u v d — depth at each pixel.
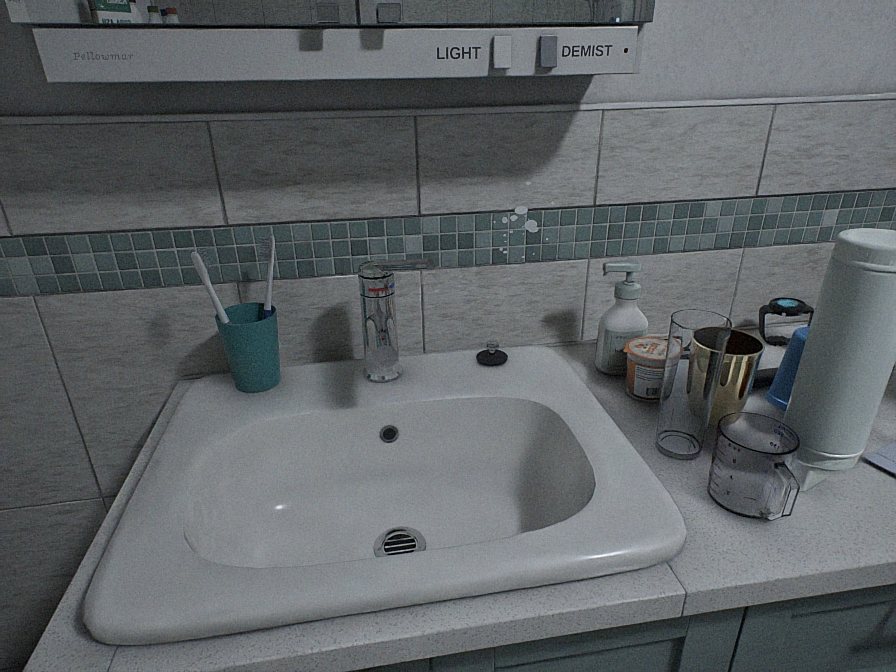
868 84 0.827
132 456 0.867
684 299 0.914
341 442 0.724
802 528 0.544
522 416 0.731
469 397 0.729
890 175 0.882
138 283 0.763
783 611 0.549
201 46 0.554
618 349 0.794
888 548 0.521
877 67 0.819
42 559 0.916
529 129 0.764
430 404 0.726
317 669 0.445
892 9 0.789
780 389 0.727
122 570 0.479
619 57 0.622
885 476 0.611
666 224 0.854
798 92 0.814
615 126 0.781
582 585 0.487
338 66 0.580
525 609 0.467
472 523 0.704
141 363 0.809
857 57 0.808
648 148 0.802
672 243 0.869
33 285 0.742
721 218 0.865
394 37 0.578
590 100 0.771
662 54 0.762
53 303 0.756
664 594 0.479
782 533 0.539
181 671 0.424
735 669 0.576
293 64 0.573
